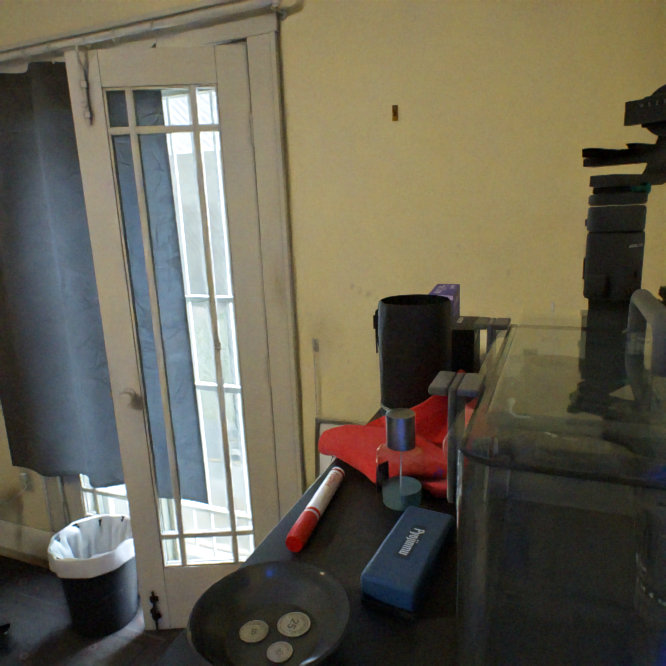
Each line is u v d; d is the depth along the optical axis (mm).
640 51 1264
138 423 1880
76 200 1920
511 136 1408
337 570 462
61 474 2267
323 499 548
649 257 1350
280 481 1918
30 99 1928
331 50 1534
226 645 379
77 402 2112
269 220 1705
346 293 1682
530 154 1400
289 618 399
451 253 1533
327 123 1585
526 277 1471
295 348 1783
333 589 407
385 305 674
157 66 1630
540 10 1321
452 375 312
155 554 1996
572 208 1391
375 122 1532
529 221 1437
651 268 1354
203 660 340
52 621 2146
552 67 1338
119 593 2044
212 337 1826
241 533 1992
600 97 1314
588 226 582
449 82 1435
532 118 1380
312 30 1541
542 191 1409
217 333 1823
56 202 1910
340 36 1516
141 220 1732
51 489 2411
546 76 1348
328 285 1699
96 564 1942
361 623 402
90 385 2055
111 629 2055
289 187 1676
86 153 1678
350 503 568
